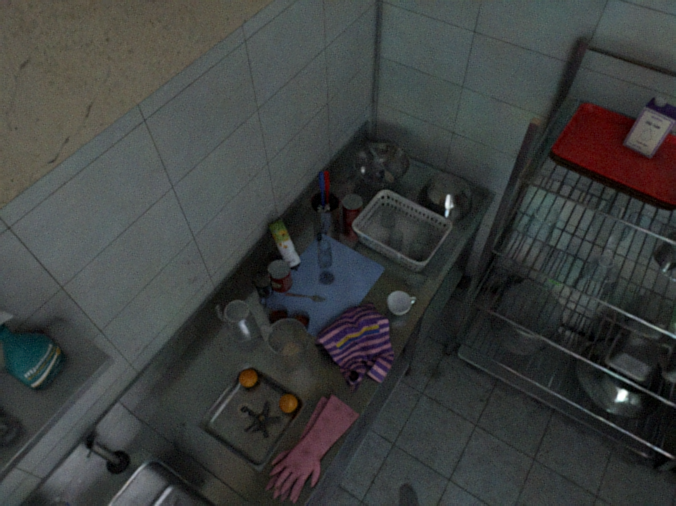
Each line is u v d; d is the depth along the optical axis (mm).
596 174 1590
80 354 1274
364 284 2109
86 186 1230
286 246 2092
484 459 2470
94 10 1054
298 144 2033
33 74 1005
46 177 1126
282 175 2032
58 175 1150
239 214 1884
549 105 1980
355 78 2207
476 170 2428
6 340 1085
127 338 1634
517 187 2362
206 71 1408
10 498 1491
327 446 1727
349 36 2002
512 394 2652
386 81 2347
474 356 2771
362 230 2262
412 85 2280
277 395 1879
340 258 2185
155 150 1374
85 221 1275
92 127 1176
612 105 1843
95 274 1386
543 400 2597
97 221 1309
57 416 1197
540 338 2418
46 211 1164
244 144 1715
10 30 933
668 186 1566
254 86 1622
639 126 1593
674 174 1594
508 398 2640
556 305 2498
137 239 1468
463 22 1934
